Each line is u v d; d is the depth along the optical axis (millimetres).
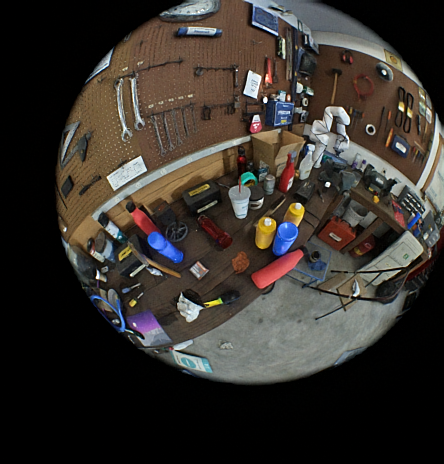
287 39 452
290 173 689
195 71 374
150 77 244
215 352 333
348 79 692
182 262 423
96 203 259
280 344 462
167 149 516
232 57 428
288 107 880
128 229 477
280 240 362
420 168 387
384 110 561
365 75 483
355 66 510
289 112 926
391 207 685
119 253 289
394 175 782
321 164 1103
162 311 219
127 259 288
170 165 548
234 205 552
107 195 319
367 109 740
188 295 315
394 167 754
